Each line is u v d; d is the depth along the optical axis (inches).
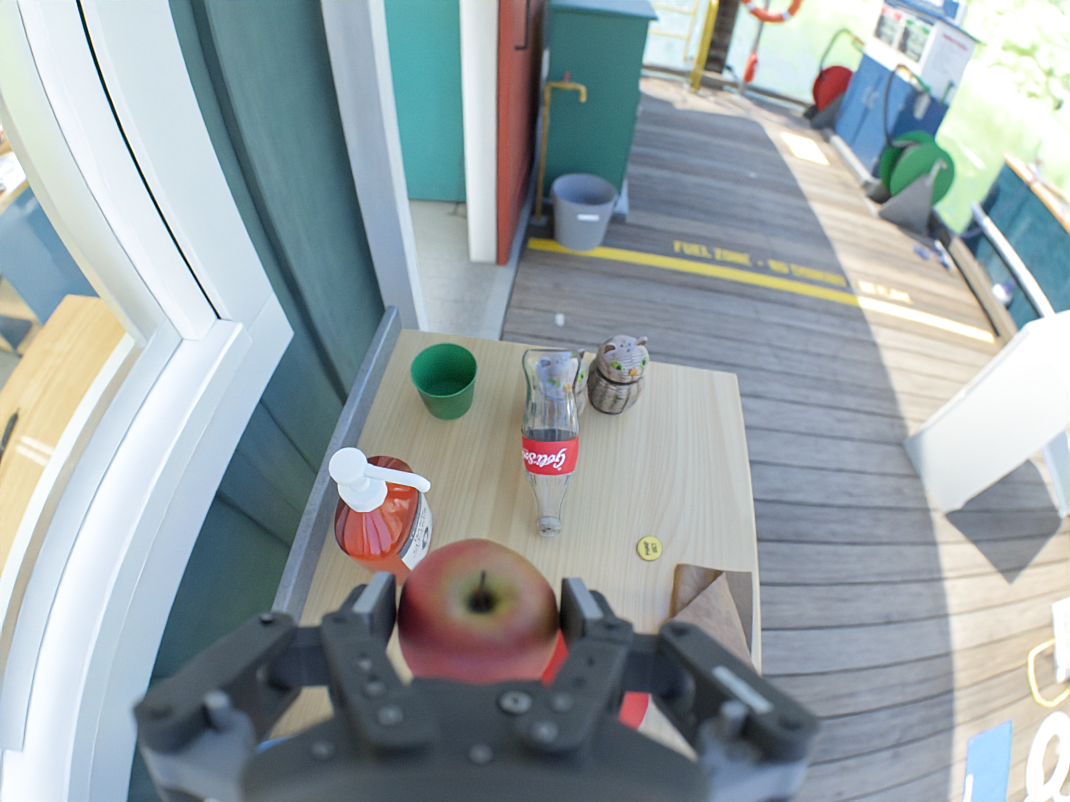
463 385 20.85
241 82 12.74
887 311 80.28
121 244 10.41
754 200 101.17
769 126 135.32
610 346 17.81
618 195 87.31
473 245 78.41
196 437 12.74
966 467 48.78
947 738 33.14
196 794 2.02
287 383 21.48
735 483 18.47
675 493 18.17
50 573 8.09
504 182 66.23
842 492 56.24
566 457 15.57
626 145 78.23
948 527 52.10
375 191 23.91
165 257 11.53
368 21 16.28
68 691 6.72
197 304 13.42
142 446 11.42
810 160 121.51
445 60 66.84
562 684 3.23
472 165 65.70
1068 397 31.65
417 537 14.15
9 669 5.66
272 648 3.68
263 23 13.42
